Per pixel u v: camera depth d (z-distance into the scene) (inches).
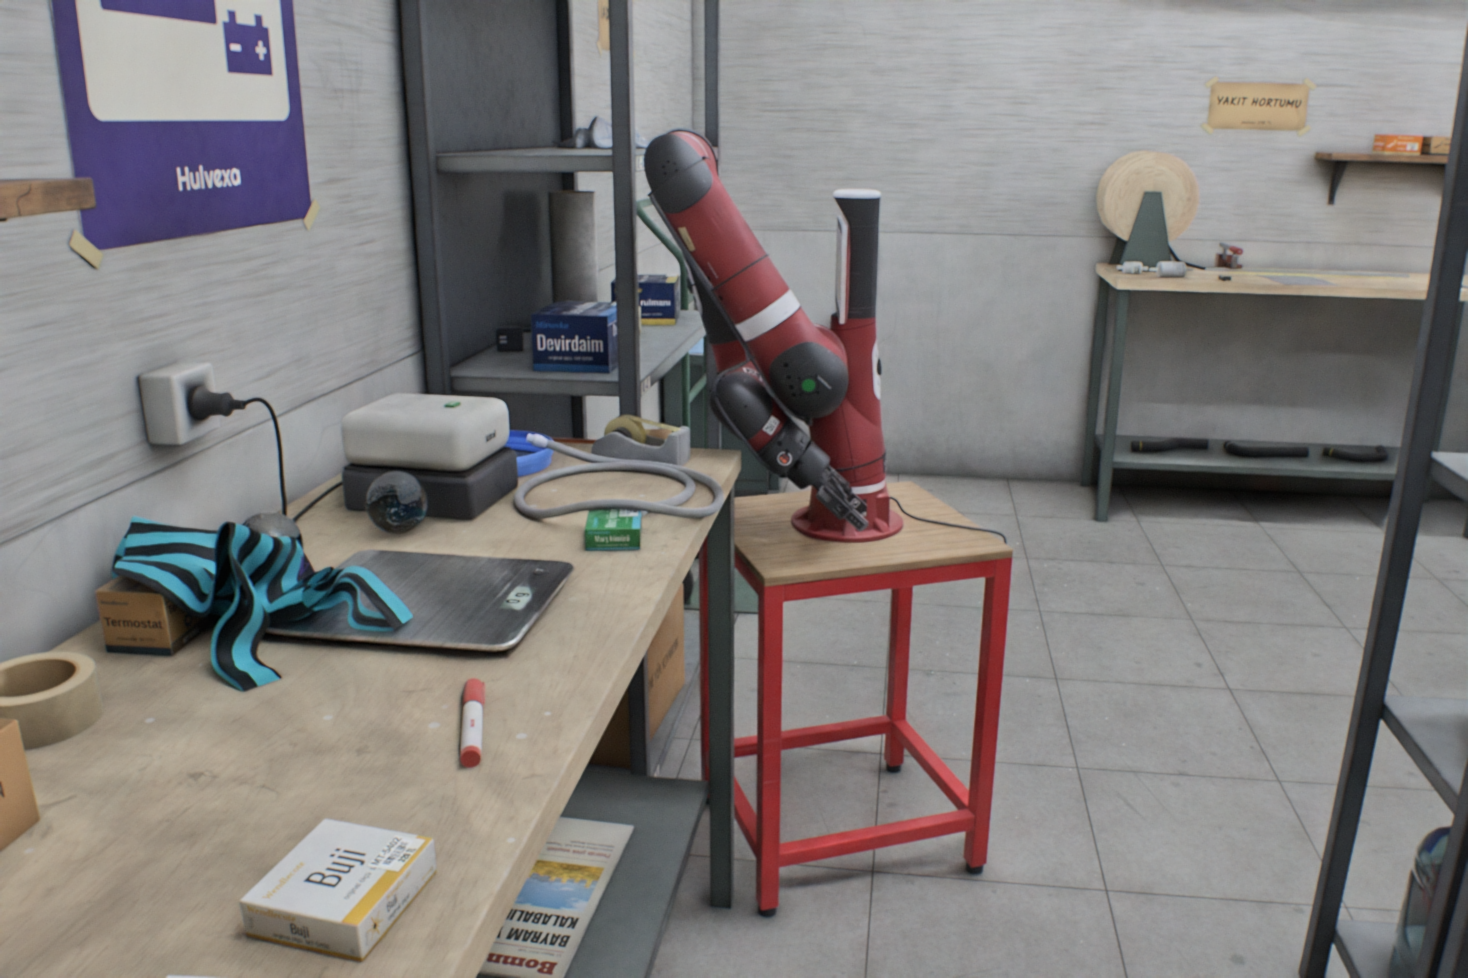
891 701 99.14
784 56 172.05
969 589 141.74
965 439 185.58
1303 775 100.29
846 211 76.26
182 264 54.37
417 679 43.53
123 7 48.80
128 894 30.88
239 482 60.19
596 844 72.63
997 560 79.19
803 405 72.59
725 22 171.81
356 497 62.12
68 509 47.44
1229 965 77.12
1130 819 94.13
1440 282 60.84
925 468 188.01
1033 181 172.15
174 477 54.62
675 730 100.98
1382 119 162.17
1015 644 126.60
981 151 171.98
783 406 73.39
